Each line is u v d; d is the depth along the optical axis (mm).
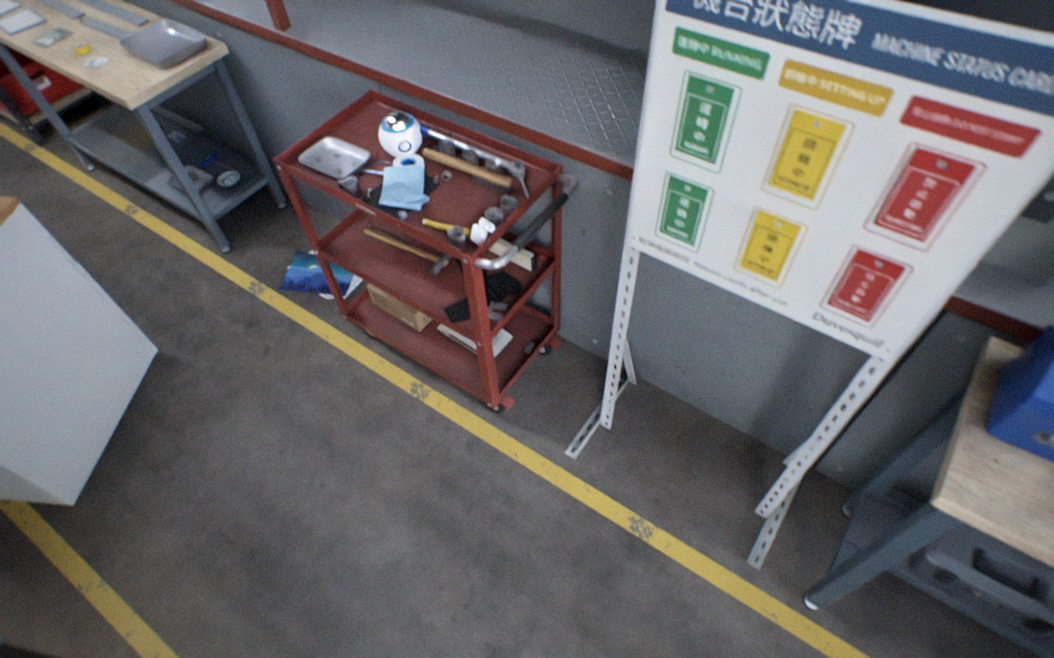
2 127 3324
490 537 1917
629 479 2009
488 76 1805
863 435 1749
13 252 1759
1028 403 1041
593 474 2024
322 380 2281
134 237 2775
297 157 1756
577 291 2083
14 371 1786
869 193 974
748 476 1998
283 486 2043
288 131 2476
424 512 1972
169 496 2038
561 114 1680
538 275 1913
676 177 1179
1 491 1980
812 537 1875
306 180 1678
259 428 2174
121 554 1931
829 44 857
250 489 2041
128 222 2836
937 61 796
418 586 1839
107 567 1909
